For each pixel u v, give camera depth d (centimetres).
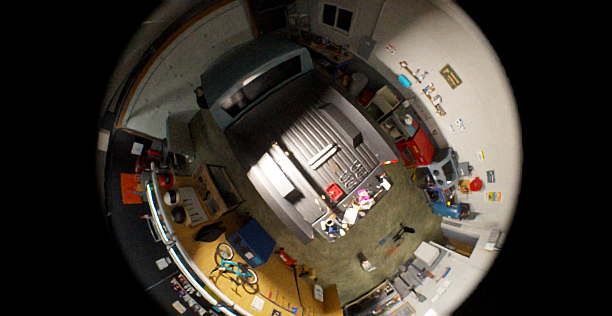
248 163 139.6
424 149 190.1
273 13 188.8
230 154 286.1
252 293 96.7
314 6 146.9
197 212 145.6
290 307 106.1
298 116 204.7
